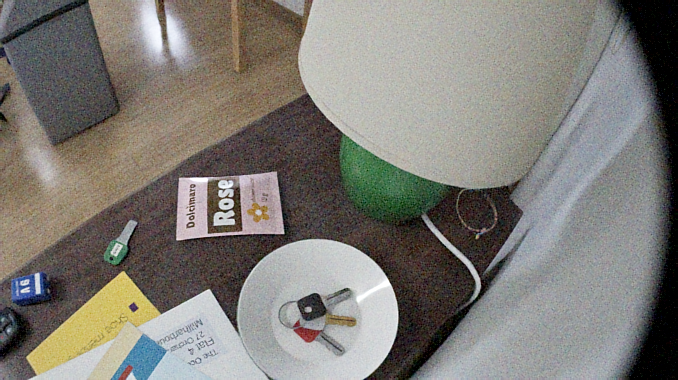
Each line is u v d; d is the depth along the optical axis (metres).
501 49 0.142
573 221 0.218
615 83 0.318
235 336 0.312
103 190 1.351
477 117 0.176
